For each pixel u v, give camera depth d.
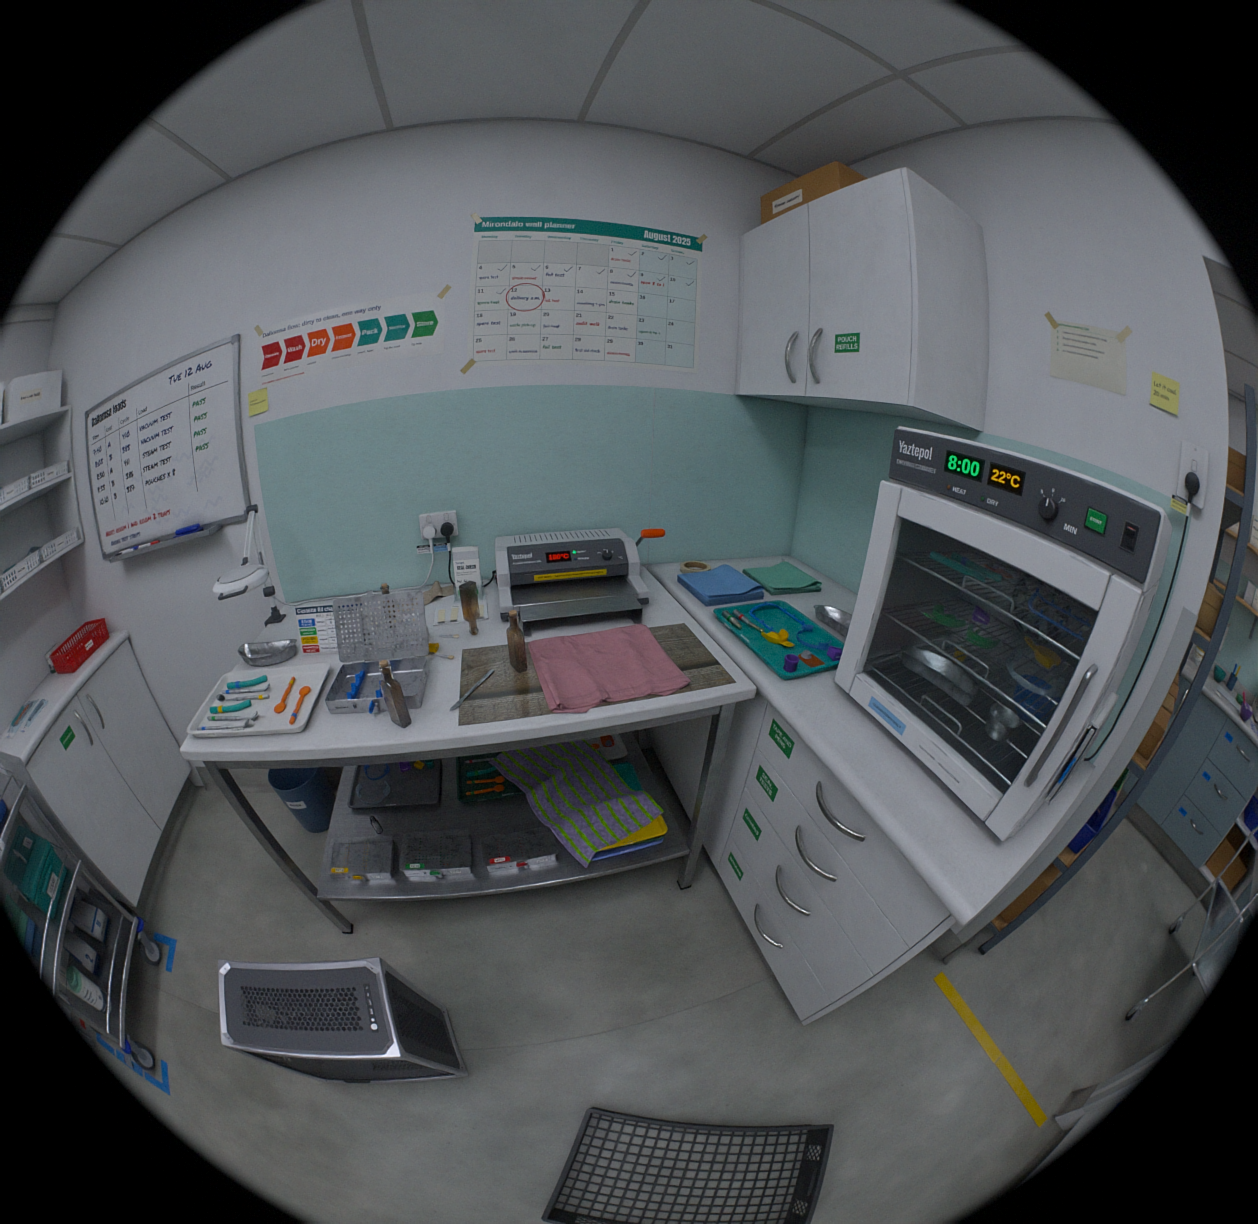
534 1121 0.515
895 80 0.263
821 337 0.881
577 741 1.540
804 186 0.746
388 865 0.970
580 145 0.782
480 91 0.488
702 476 1.421
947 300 0.594
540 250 0.948
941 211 0.483
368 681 0.821
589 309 1.077
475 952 0.999
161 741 1.034
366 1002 0.491
